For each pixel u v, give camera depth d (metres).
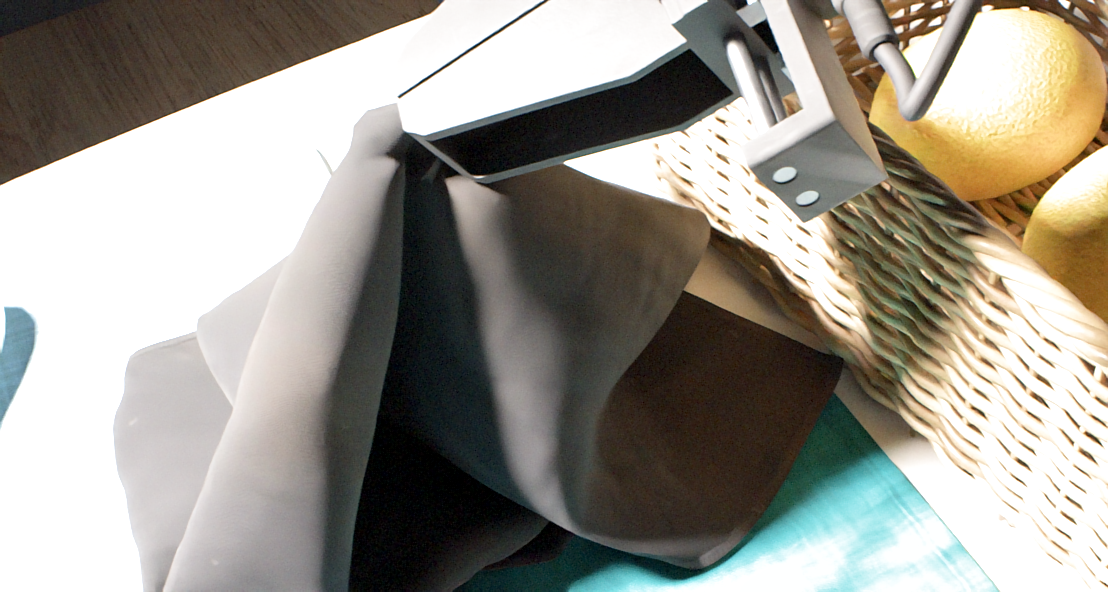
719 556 0.470
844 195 0.348
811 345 0.515
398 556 0.458
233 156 0.558
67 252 0.535
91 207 0.546
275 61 0.988
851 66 0.572
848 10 0.346
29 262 0.533
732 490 0.481
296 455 0.419
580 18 0.376
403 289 0.456
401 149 0.412
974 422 0.453
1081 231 0.474
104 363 0.509
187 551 0.424
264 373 0.418
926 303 0.441
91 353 0.511
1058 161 0.518
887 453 0.493
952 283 0.424
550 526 0.472
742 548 0.473
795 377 0.505
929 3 0.575
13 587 0.465
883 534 0.476
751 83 0.349
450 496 0.470
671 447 0.489
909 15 0.571
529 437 0.440
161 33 1.005
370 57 0.590
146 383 0.492
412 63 0.404
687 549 0.465
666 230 0.468
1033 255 0.488
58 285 0.527
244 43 0.998
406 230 0.444
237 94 0.580
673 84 0.384
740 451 0.490
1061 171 0.552
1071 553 0.452
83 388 0.504
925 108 0.330
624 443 0.480
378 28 1.004
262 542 0.422
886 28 0.339
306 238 0.414
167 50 0.995
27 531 0.475
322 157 0.561
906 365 0.469
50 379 0.506
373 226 0.412
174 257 0.533
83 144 0.950
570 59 0.374
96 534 0.474
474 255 0.423
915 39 0.596
